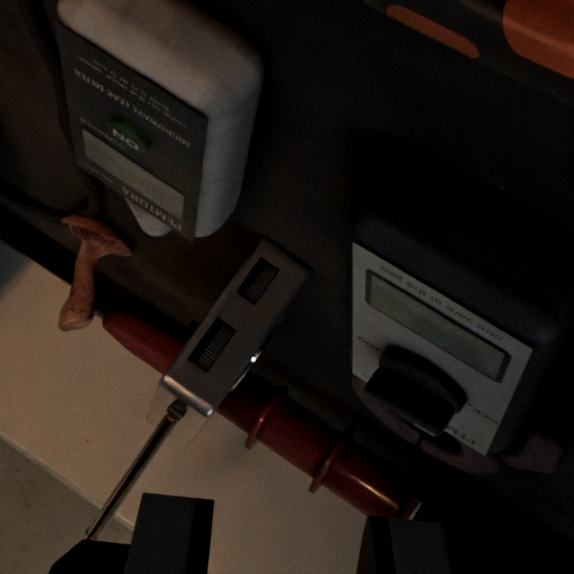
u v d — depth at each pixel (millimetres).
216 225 427
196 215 405
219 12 330
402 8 215
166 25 324
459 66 278
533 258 311
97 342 711
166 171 384
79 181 569
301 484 689
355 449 611
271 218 451
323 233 431
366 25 288
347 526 683
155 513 108
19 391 706
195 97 324
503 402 362
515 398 356
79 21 327
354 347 409
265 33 324
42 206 652
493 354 331
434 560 104
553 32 204
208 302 617
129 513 689
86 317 597
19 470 753
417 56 286
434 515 589
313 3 294
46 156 566
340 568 678
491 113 287
